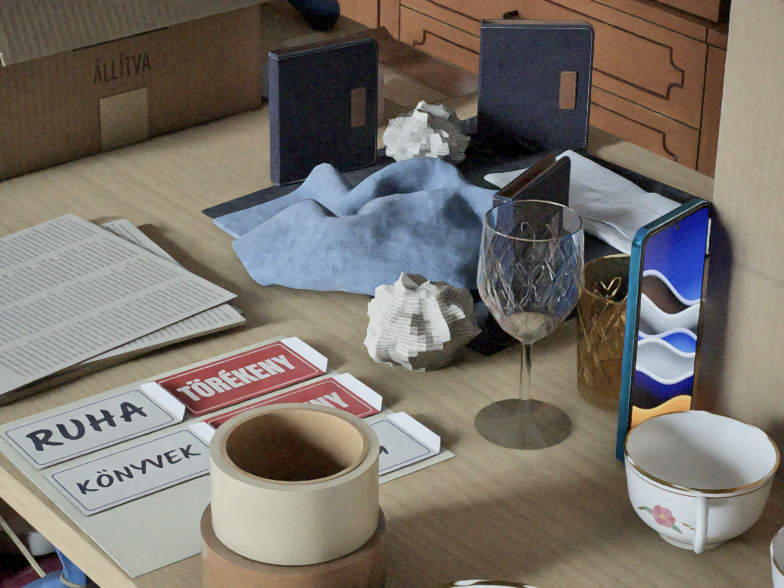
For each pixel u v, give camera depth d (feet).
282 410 3.711
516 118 5.611
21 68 5.323
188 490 4.039
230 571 3.553
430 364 4.484
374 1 11.227
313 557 3.534
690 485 4.009
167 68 5.638
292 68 5.263
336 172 5.216
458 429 4.274
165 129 5.721
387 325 4.398
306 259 4.804
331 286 4.808
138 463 4.122
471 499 4.028
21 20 5.098
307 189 5.299
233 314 4.672
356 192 5.041
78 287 4.774
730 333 4.119
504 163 5.569
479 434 4.257
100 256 4.928
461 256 4.845
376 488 3.600
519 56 5.527
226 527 3.566
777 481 4.105
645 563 3.834
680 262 4.041
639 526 3.948
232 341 4.615
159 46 5.589
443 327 4.388
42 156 5.473
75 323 4.609
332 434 3.715
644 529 3.939
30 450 4.162
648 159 5.617
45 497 4.012
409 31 11.044
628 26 9.640
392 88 6.079
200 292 4.760
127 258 4.920
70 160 5.545
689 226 4.023
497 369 4.514
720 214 4.045
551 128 5.626
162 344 4.547
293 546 3.518
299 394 4.388
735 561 3.844
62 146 5.504
